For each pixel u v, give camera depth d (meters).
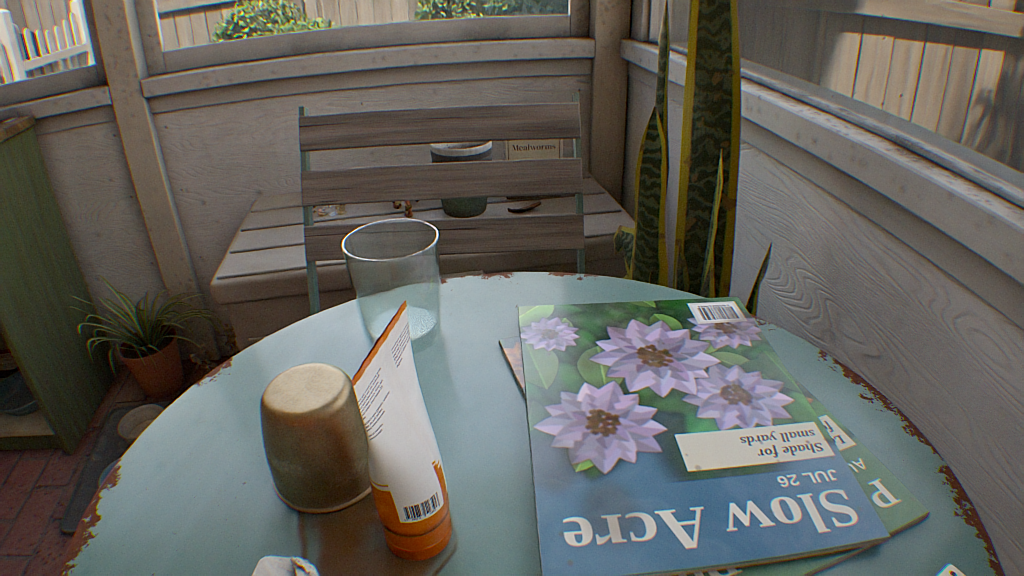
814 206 0.755
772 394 0.410
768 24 0.860
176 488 0.352
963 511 0.313
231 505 0.342
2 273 1.094
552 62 1.397
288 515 0.338
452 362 0.470
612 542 0.309
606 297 0.552
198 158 1.378
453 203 1.179
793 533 0.305
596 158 1.524
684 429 0.383
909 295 0.589
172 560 0.304
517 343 0.482
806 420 0.384
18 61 1.211
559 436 0.382
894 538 0.304
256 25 1.304
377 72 1.345
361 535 0.326
